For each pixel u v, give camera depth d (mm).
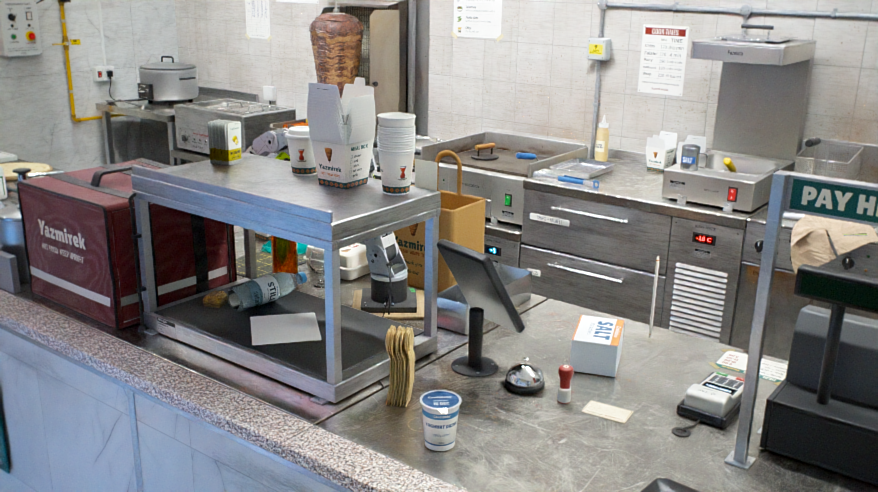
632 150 4124
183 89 5484
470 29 4503
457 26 4548
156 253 2111
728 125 3688
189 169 2039
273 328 1985
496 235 3844
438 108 4748
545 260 3725
